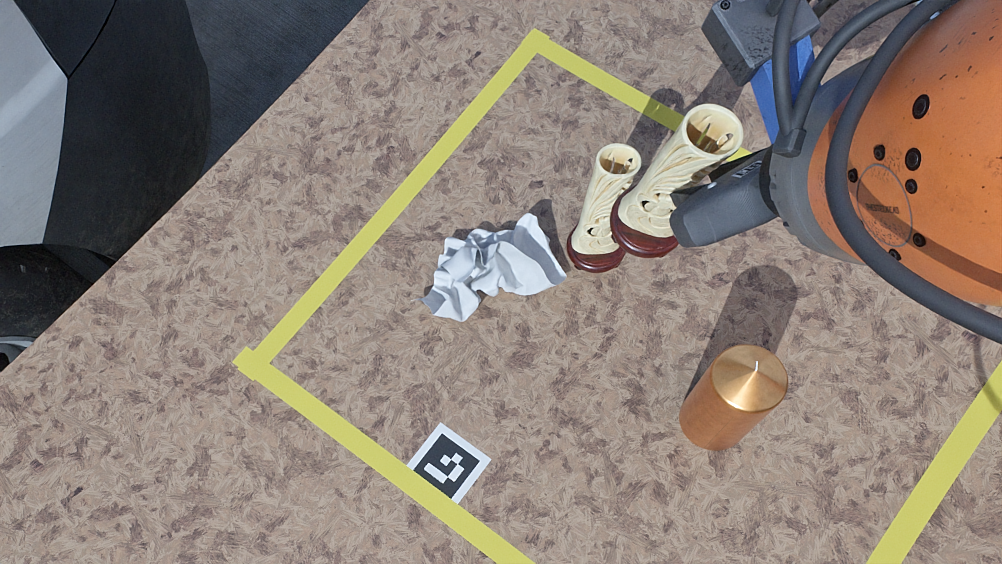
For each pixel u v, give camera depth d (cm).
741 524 85.7
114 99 119.2
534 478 88.1
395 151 102.8
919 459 87.4
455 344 93.7
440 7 109.7
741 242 96.6
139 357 94.7
